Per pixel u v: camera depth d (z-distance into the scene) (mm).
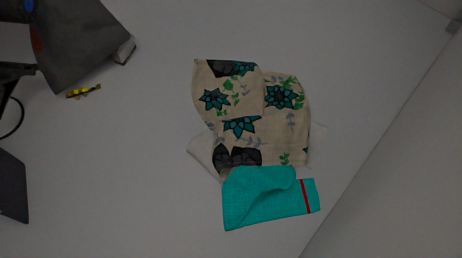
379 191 349
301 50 769
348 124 701
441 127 292
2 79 540
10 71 554
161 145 683
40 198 642
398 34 787
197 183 654
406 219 214
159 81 738
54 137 688
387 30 791
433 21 801
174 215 631
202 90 727
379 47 773
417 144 334
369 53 767
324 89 732
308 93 728
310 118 683
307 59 760
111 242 613
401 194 264
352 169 665
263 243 613
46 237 616
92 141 685
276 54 765
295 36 784
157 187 651
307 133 660
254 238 616
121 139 687
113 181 655
